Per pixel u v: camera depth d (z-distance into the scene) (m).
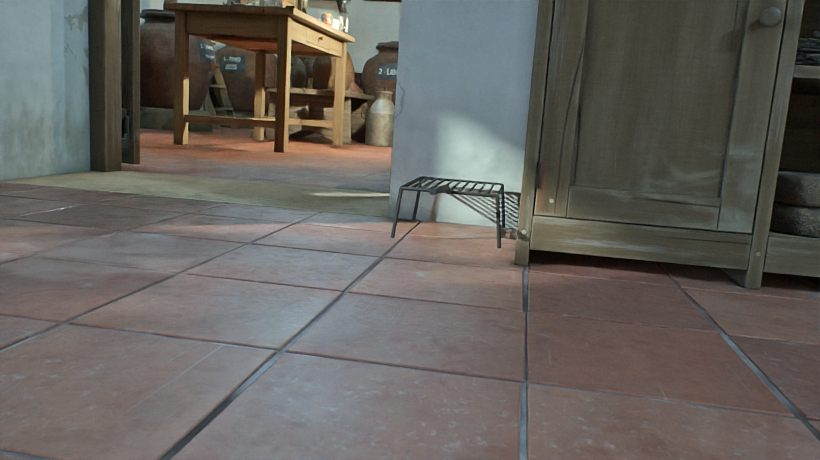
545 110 1.131
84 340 0.681
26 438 0.481
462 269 1.119
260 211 1.596
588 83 1.119
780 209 1.142
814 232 1.110
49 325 0.717
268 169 2.679
